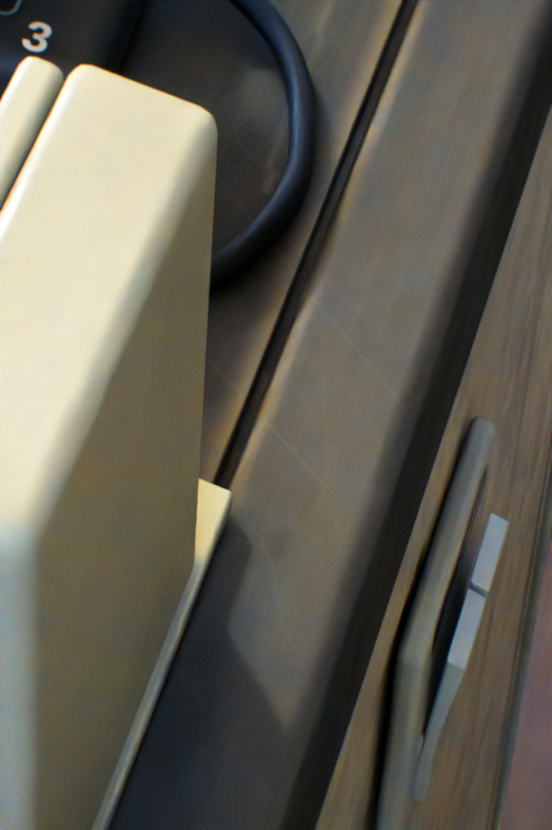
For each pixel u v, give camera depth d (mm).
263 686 486
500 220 594
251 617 495
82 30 557
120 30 566
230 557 503
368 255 554
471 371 675
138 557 446
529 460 1073
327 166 569
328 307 544
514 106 588
